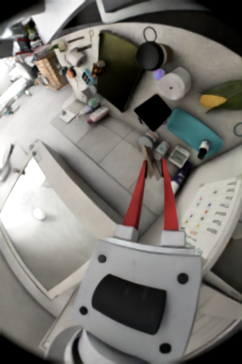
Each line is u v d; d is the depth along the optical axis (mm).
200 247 122
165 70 159
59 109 623
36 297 319
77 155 514
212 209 158
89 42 156
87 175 486
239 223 113
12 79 1221
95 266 50
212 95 110
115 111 489
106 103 471
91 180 479
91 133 527
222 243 89
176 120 280
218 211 138
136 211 81
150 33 81
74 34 126
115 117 537
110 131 521
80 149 520
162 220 348
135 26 74
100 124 537
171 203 73
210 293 55
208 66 82
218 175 201
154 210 423
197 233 154
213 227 126
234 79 61
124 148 492
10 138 638
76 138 529
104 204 388
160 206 424
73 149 524
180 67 125
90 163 498
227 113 130
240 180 116
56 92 706
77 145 518
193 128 251
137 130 506
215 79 94
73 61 217
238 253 172
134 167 469
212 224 133
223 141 192
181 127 288
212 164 261
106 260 51
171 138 375
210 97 117
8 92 1205
